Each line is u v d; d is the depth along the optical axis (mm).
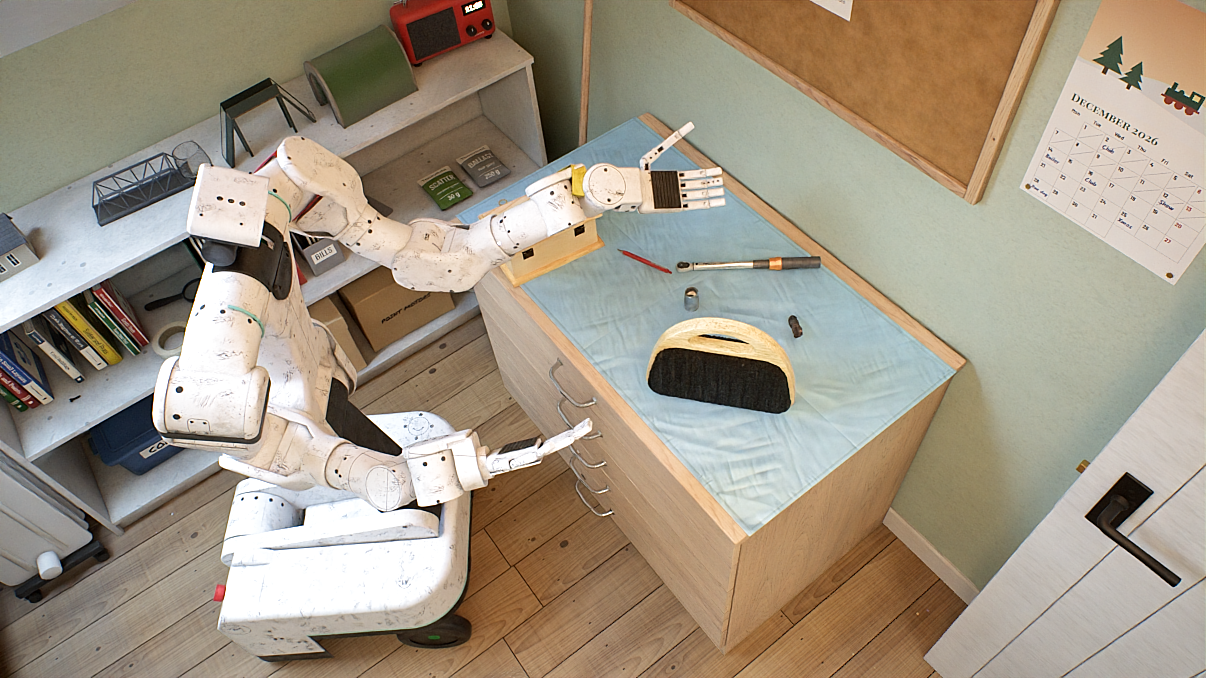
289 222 1388
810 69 1534
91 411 2103
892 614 2104
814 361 1628
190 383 1142
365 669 2123
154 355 2197
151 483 2417
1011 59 1176
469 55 2222
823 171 1681
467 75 2169
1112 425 1397
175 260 2346
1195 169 1051
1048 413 1510
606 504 2182
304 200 1426
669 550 1880
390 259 1524
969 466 1799
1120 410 1365
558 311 1751
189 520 2414
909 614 2100
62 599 2296
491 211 1792
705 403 1590
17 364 2018
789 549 1755
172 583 2301
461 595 1999
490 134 2627
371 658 2138
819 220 1780
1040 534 1385
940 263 1539
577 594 2198
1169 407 1033
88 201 1990
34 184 1997
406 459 1306
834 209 1717
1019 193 1304
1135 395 1323
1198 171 1049
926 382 1580
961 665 1881
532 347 1936
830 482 1600
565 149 2722
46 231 1939
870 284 1750
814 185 1730
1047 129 1200
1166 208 1111
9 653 2215
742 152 1885
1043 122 1201
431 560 1888
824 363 1623
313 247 2247
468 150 2590
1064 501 1290
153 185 1994
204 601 2263
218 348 1167
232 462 1379
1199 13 951
